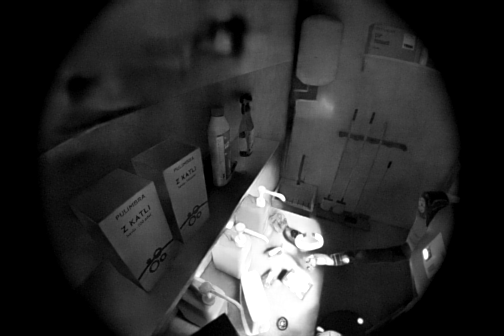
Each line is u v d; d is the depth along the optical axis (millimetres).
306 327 777
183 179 407
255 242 1161
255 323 644
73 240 345
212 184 680
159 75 467
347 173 2262
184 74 549
